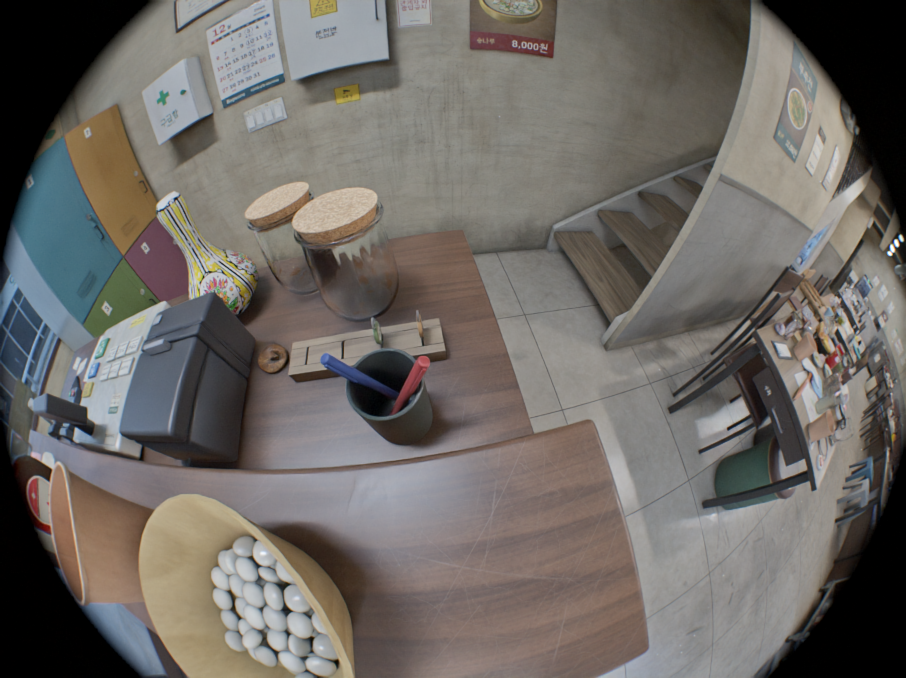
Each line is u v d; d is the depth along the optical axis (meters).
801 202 0.499
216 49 0.367
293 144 0.971
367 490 0.137
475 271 0.423
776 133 0.274
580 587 0.102
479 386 0.314
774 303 0.567
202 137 0.714
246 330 0.320
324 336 0.355
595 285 1.435
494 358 0.335
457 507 0.133
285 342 0.350
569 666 0.070
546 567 0.111
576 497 0.133
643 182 1.457
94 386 0.217
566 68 0.834
